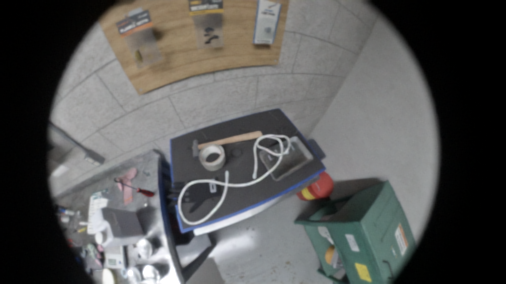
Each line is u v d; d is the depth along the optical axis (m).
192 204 0.382
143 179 0.494
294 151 0.494
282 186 0.424
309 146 0.524
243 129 0.568
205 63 0.328
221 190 0.414
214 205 0.384
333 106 0.866
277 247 1.033
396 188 0.447
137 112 0.355
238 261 0.955
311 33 0.321
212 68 0.353
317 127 1.153
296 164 0.461
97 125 0.278
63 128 0.167
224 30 0.253
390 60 0.282
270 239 1.084
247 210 0.383
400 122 0.367
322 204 1.228
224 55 0.327
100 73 0.172
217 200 0.394
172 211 1.028
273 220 1.196
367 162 0.684
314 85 0.620
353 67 0.539
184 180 0.427
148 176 0.505
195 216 0.360
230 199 0.398
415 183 0.304
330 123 0.968
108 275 0.189
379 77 0.400
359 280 0.316
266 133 0.558
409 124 0.311
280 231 1.127
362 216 0.400
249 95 0.539
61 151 0.200
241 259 0.968
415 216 0.275
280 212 1.242
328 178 1.033
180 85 0.365
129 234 0.280
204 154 0.459
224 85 0.444
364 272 0.299
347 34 0.322
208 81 0.401
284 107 0.714
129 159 0.497
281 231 1.127
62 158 0.219
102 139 0.333
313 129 1.214
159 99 0.367
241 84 0.470
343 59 0.474
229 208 0.381
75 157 0.277
